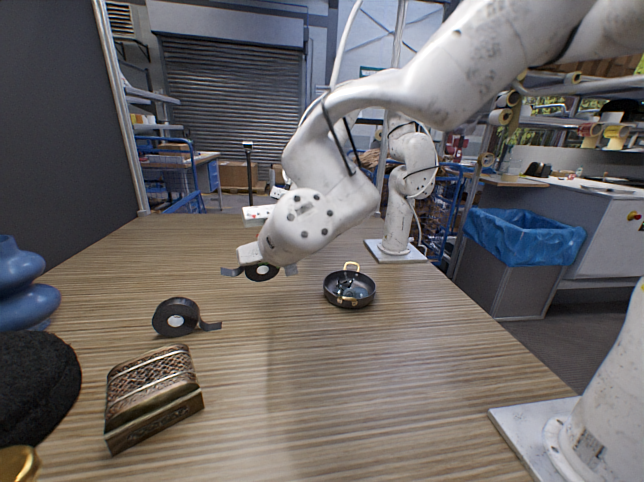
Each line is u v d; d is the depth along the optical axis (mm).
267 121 5666
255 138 5770
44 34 734
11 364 342
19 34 664
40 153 718
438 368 502
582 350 1723
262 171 6061
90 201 903
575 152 2539
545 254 1740
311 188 314
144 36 4896
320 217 280
